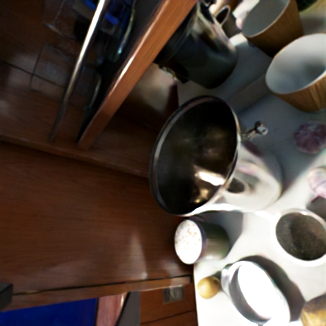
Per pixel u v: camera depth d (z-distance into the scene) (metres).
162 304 1.193
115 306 1.086
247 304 0.343
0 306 0.087
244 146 0.235
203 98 0.305
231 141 0.411
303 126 0.321
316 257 0.288
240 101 0.455
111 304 1.128
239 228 0.400
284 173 0.359
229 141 0.412
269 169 0.294
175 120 0.365
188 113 0.351
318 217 0.253
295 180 0.341
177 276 0.466
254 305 0.334
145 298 1.143
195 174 0.423
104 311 1.170
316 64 0.327
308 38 0.290
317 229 0.293
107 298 1.187
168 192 0.353
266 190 0.301
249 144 0.248
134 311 0.077
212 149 0.429
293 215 0.303
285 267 0.315
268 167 0.291
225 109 0.289
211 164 0.446
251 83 0.412
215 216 0.458
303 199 0.323
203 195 0.400
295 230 0.316
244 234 0.388
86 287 0.332
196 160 0.426
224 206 0.264
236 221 0.410
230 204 0.266
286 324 0.272
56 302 0.299
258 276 0.343
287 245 0.298
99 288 0.344
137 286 0.387
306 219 0.308
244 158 0.234
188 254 0.365
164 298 1.215
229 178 0.216
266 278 0.331
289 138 0.371
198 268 0.454
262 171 0.275
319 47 0.295
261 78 0.398
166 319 1.170
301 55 0.320
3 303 0.089
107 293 0.348
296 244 0.310
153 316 1.129
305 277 0.291
